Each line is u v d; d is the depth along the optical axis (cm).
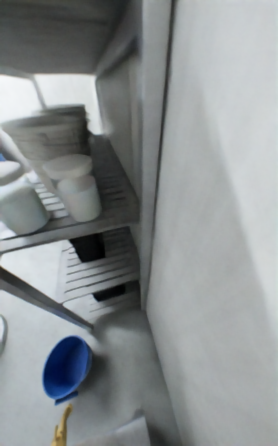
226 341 16.3
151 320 82.5
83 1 16.2
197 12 11.1
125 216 38.5
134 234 76.8
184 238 21.2
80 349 86.0
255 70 8.2
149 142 20.9
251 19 7.9
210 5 10.0
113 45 26.9
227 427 20.3
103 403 71.3
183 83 14.4
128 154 48.3
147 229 35.5
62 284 62.9
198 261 18.7
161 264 36.5
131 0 15.6
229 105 10.2
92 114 200.0
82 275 65.8
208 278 17.2
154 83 16.5
